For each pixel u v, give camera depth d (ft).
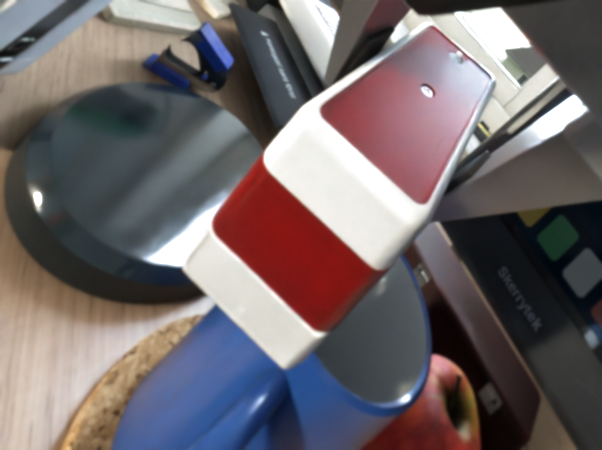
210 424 0.411
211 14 1.367
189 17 1.213
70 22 0.657
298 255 0.302
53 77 0.758
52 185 0.568
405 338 0.578
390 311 0.617
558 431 1.171
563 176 0.252
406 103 0.362
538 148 0.258
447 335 0.989
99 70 0.851
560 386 0.574
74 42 0.854
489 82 0.491
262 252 0.311
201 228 0.690
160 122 0.783
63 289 0.545
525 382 1.018
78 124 0.659
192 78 1.009
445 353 0.976
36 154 0.589
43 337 0.496
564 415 0.559
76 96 0.705
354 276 0.291
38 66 0.751
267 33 1.380
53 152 0.599
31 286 0.522
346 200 0.281
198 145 0.813
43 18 0.609
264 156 0.300
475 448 0.653
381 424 0.426
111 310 0.568
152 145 0.730
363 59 0.404
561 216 0.678
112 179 0.633
